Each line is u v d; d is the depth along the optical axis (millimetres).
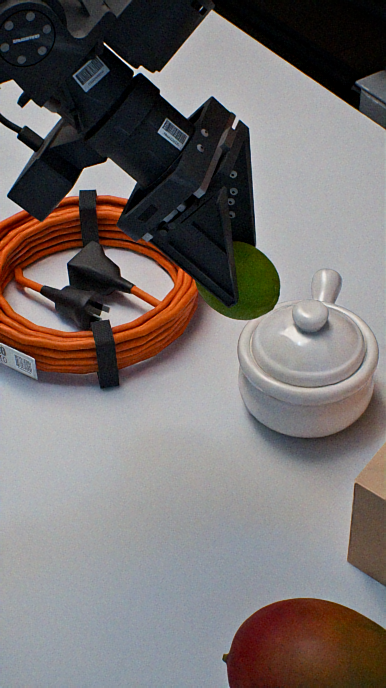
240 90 1454
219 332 1128
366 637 771
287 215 1263
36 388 1078
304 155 1346
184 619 892
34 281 1192
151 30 726
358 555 911
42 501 980
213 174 768
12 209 1283
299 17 2259
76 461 1012
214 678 854
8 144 1378
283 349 979
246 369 991
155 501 977
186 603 902
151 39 729
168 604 902
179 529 955
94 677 857
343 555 932
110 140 755
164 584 916
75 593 911
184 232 788
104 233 1218
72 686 852
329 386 969
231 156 773
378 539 879
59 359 1058
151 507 972
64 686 852
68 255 1221
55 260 1216
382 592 905
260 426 1037
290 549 937
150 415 1050
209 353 1107
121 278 1146
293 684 751
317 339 977
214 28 1572
